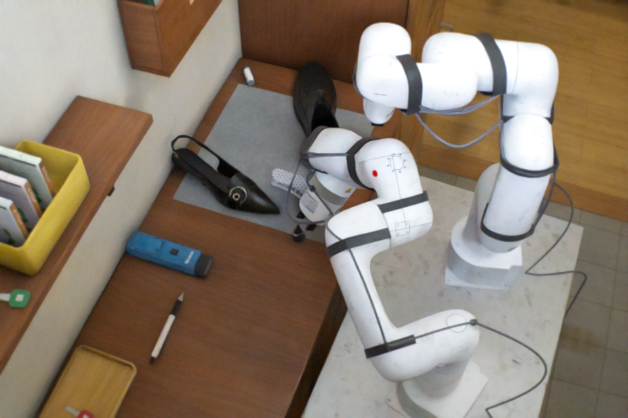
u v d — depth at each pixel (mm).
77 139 1076
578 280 2549
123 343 1350
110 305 1397
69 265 1264
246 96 1721
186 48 1302
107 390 1289
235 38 1745
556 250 1543
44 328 1230
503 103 1157
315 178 1409
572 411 2260
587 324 2445
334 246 1141
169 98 1483
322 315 1390
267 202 1506
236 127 1664
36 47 996
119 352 1339
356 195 1555
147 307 1396
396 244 1175
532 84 1075
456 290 1486
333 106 1651
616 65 3209
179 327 1372
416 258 1531
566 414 2255
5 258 918
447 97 1056
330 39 1681
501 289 1484
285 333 1367
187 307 1397
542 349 1407
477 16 3384
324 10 1620
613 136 2953
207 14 1347
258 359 1335
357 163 1215
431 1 1744
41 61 1018
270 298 1410
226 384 1306
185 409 1276
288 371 1322
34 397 1250
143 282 1428
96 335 1359
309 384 1511
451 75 1043
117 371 1312
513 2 3455
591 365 2354
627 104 3064
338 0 1585
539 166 1084
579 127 2979
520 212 1160
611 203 2745
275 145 1633
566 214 2718
